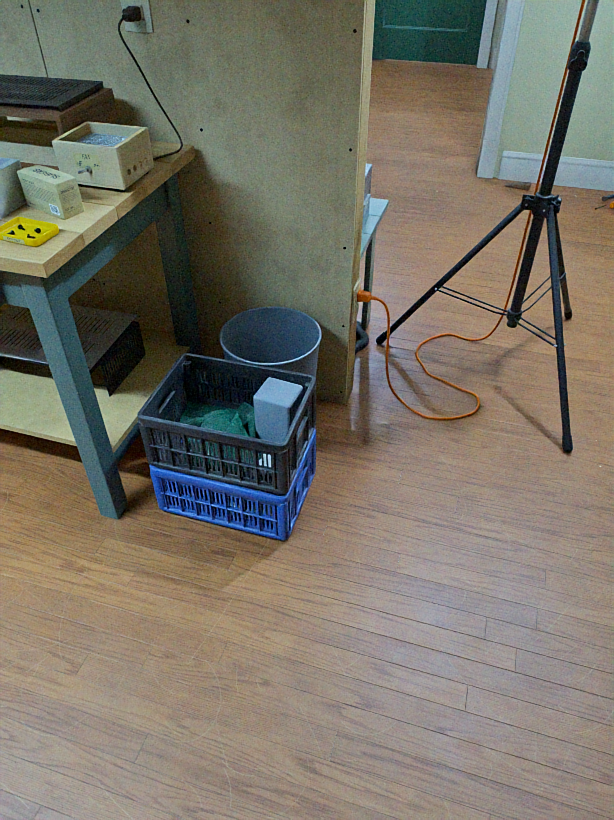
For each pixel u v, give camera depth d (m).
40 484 1.740
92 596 1.477
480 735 1.241
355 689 1.310
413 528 1.621
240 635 1.402
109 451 1.531
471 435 1.878
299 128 1.468
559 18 2.837
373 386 2.052
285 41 1.357
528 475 1.756
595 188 3.230
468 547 1.576
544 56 2.945
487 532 1.610
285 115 1.458
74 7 1.444
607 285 2.520
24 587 1.497
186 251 1.714
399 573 1.520
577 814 1.139
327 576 1.515
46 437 1.606
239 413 1.643
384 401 1.996
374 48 5.202
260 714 1.273
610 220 2.961
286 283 1.754
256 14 1.340
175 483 1.570
